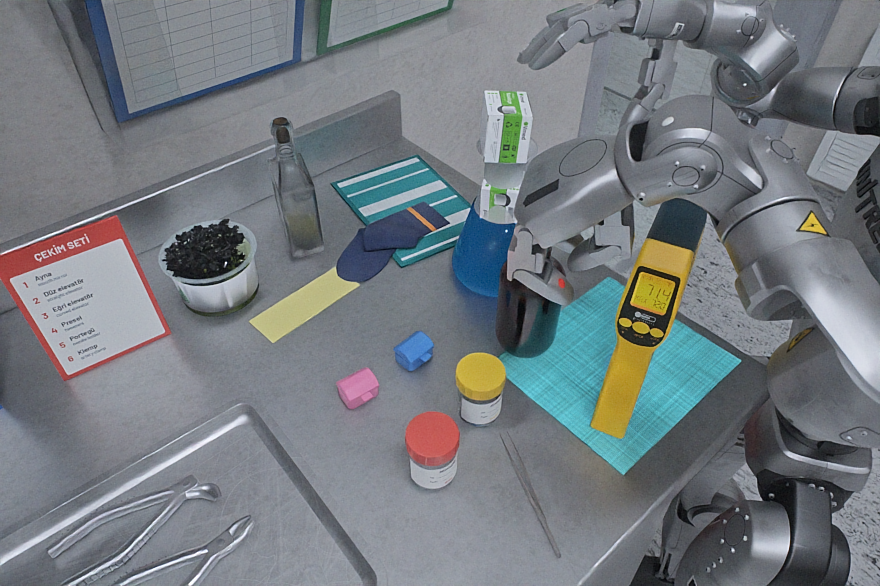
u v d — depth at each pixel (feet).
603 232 1.629
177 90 2.338
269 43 2.448
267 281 2.459
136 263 2.099
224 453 1.926
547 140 4.203
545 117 4.050
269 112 2.696
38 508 1.814
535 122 4.006
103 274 2.053
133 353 2.205
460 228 2.677
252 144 2.722
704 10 1.973
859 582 4.606
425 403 2.063
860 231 1.920
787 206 1.292
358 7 2.488
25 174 2.201
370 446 1.951
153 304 2.187
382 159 3.053
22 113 2.099
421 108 3.277
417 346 2.130
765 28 2.026
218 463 1.903
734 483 3.735
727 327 6.298
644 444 1.956
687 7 1.934
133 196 2.450
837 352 1.160
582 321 2.312
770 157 1.344
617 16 1.906
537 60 1.944
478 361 1.935
